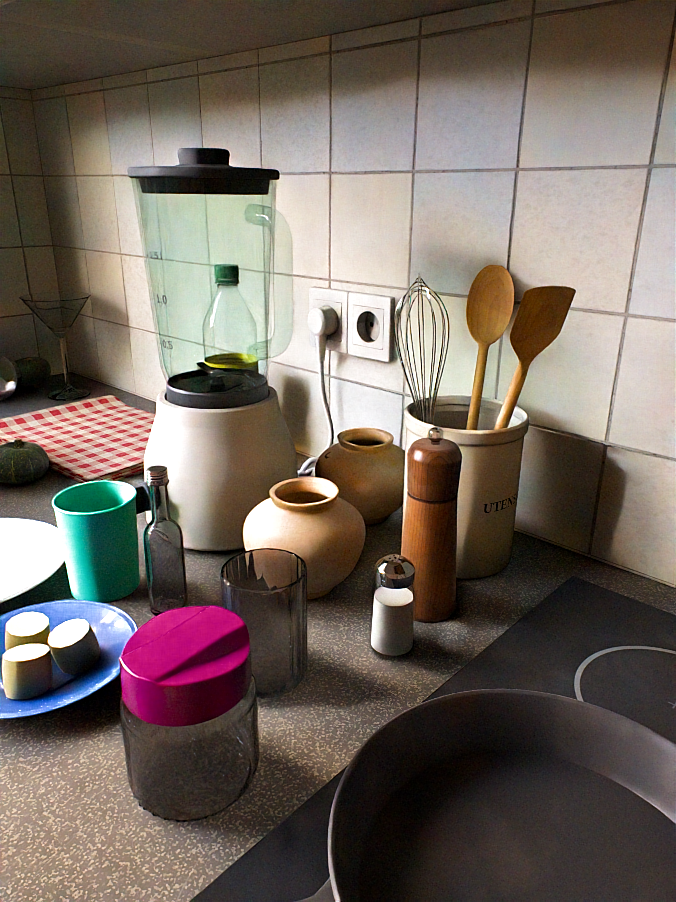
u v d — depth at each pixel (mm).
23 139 1311
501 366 763
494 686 543
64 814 438
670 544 684
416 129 763
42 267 1393
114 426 1120
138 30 804
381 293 852
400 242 814
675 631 614
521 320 591
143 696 398
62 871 402
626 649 589
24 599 664
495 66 684
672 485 668
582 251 670
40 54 960
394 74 763
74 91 1205
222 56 938
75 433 1086
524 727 473
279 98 887
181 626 440
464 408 754
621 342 668
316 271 919
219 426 707
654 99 596
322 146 858
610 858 400
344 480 767
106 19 755
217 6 694
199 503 716
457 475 592
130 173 649
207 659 418
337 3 679
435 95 736
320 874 395
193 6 696
